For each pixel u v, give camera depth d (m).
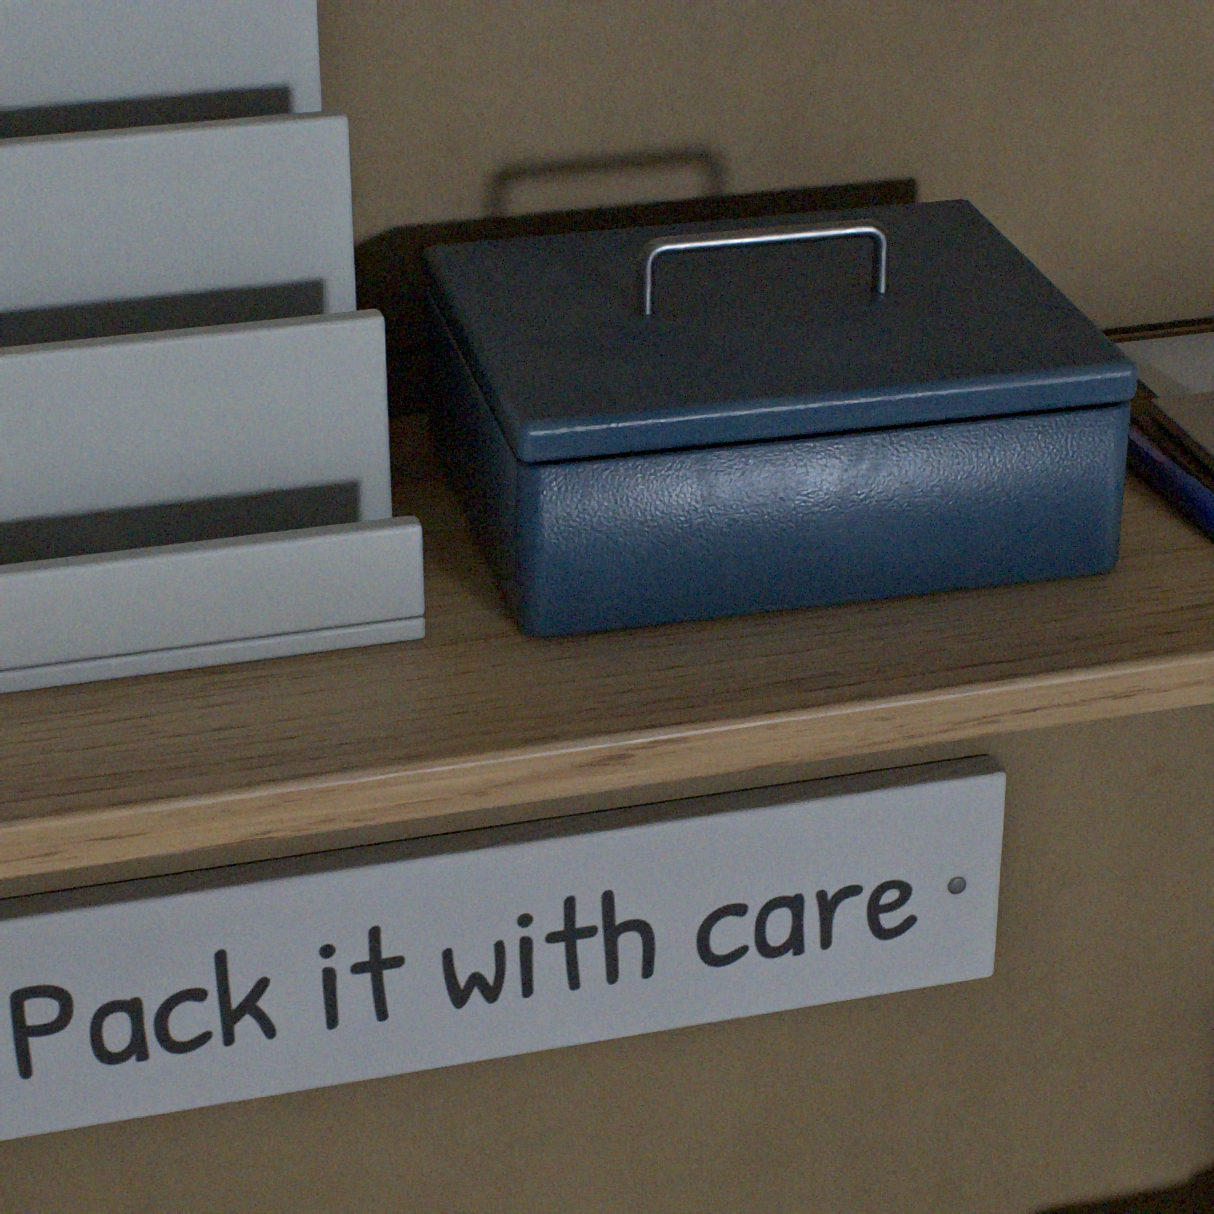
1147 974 1.323
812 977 1.252
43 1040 1.165
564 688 0.923
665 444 0.929
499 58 1.058
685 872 1.211
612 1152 1.287
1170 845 1.294
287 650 0.940
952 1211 1.354
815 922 1.240
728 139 1.095
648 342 0.972
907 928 1.254
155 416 0.944
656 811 1.206
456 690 0.923
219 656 0.934
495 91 1.063
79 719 0.907
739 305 1.000
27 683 0.921
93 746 0.893
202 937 1.164
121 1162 1.221
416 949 1.193
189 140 0.957
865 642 0.949
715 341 0.972
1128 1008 1.329
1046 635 0.953
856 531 0.958
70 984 1.157
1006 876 1.278
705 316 0.991
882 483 0.952
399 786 0.884
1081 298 1.163
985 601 0.974
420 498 1.043
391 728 0.902
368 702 0.916
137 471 0.951
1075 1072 1.337
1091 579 0.987
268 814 0.876
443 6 1.044
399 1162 1.259
